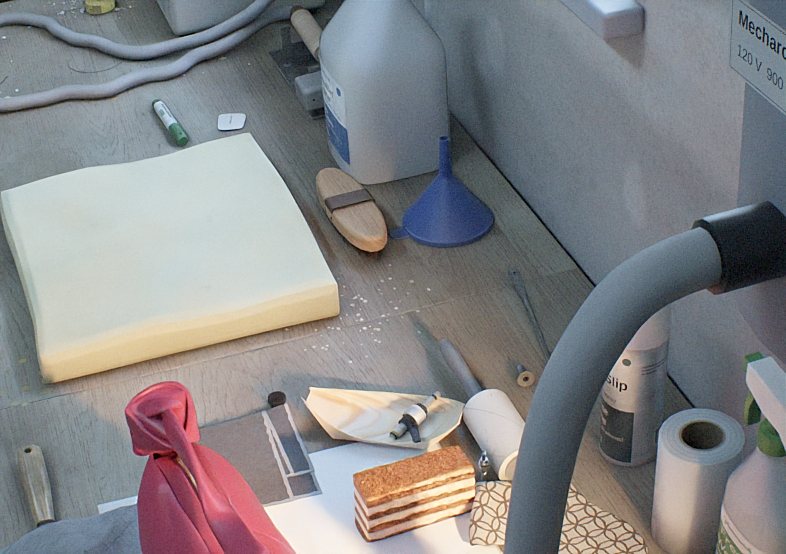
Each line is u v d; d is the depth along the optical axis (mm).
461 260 1830
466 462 1425
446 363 1658
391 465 1430
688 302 1563
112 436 1588
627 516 1425
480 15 1996
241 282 1741
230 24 2353
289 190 2001
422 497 1415
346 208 1874
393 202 1956
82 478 1531
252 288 1728
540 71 1832
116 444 1576
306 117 2172
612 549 1383
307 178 2024
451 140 2085
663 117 1524
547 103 1834
